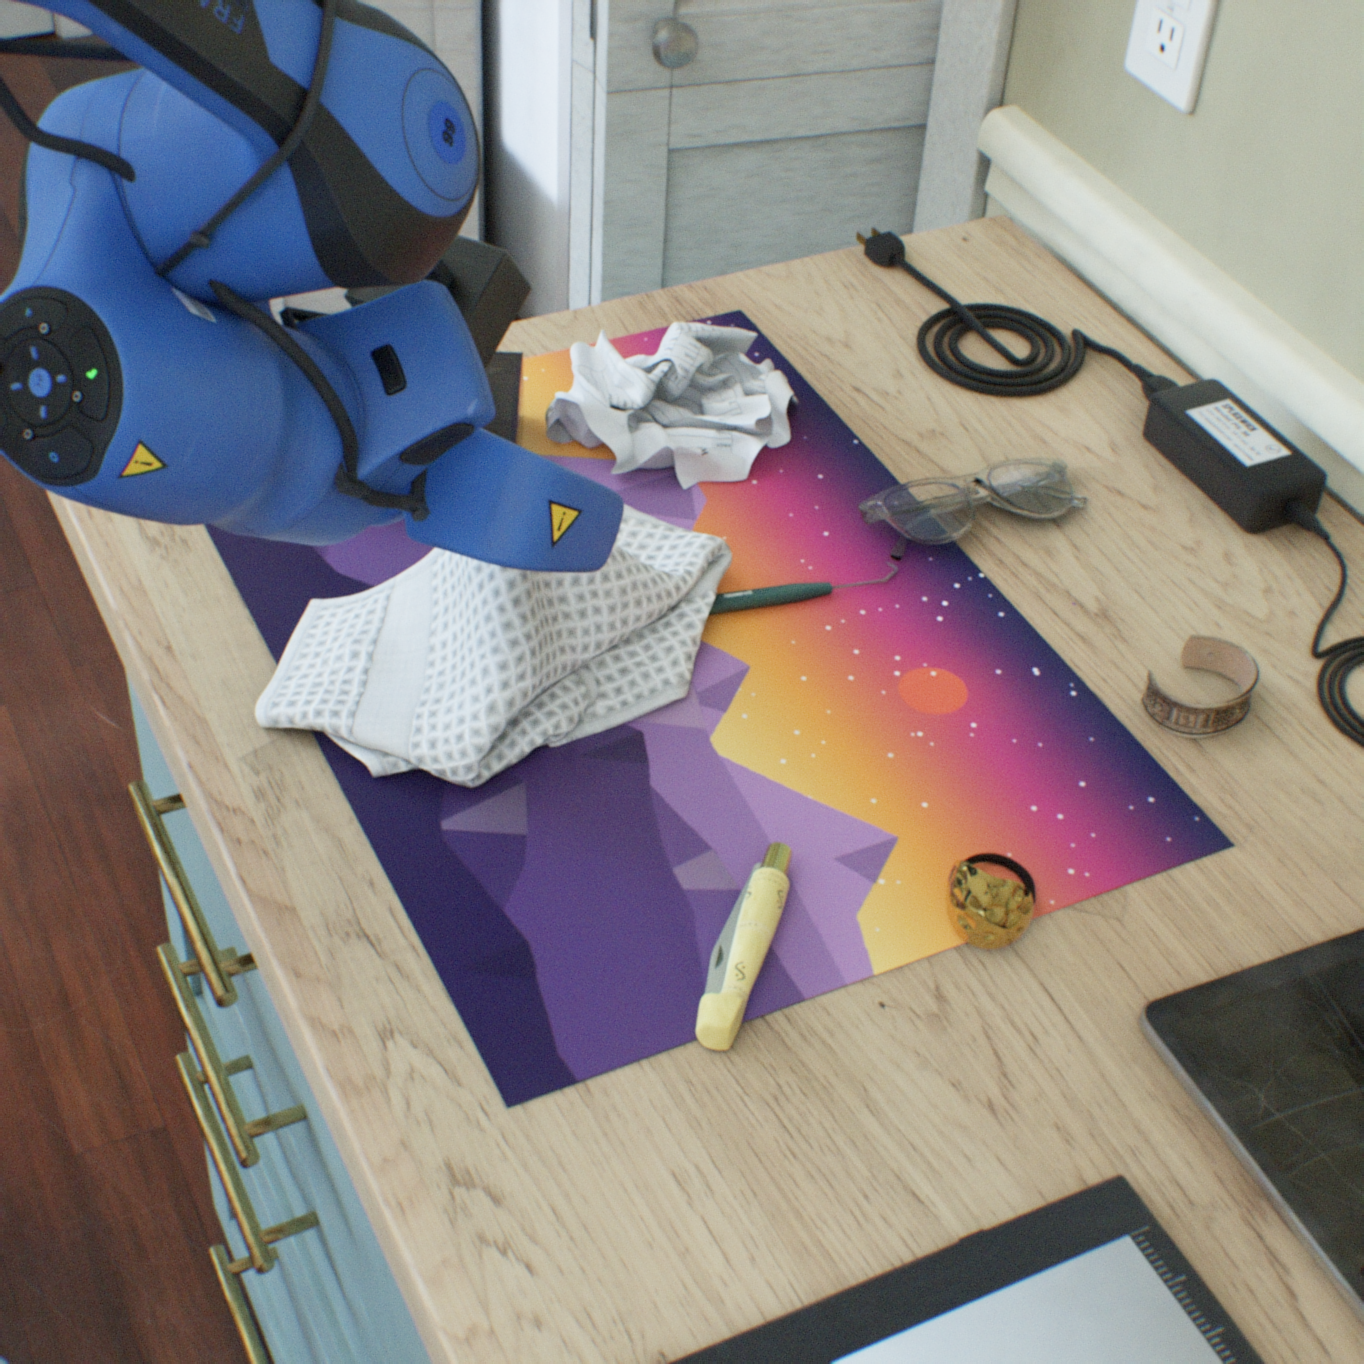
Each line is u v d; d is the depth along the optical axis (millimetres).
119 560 1187
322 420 859
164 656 1130
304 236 783
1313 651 1168
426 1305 850
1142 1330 845
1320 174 1266
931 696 1131
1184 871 1045
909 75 1615
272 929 991
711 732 1103
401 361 880
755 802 1066
